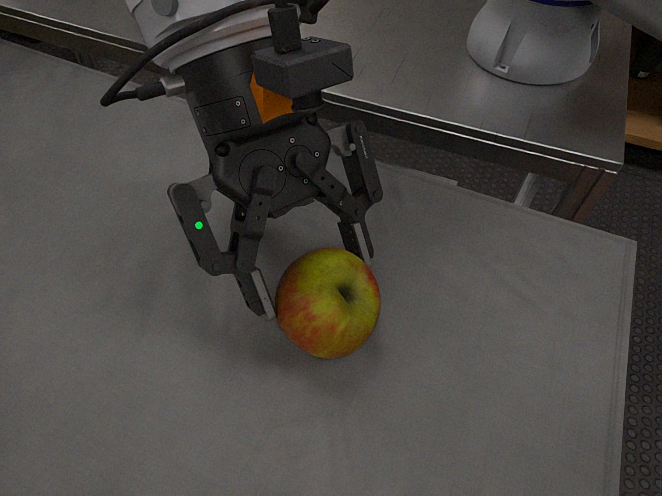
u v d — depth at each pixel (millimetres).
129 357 337
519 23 694
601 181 654
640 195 1566
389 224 416
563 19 670
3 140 475
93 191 435
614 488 291
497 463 298
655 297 1328
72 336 347
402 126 712
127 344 343
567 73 719
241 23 241
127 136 483
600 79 740
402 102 701
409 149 1694
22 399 319
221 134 270
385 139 1726
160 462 296
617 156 633
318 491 287
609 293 376
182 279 378
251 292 306
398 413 315
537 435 309
